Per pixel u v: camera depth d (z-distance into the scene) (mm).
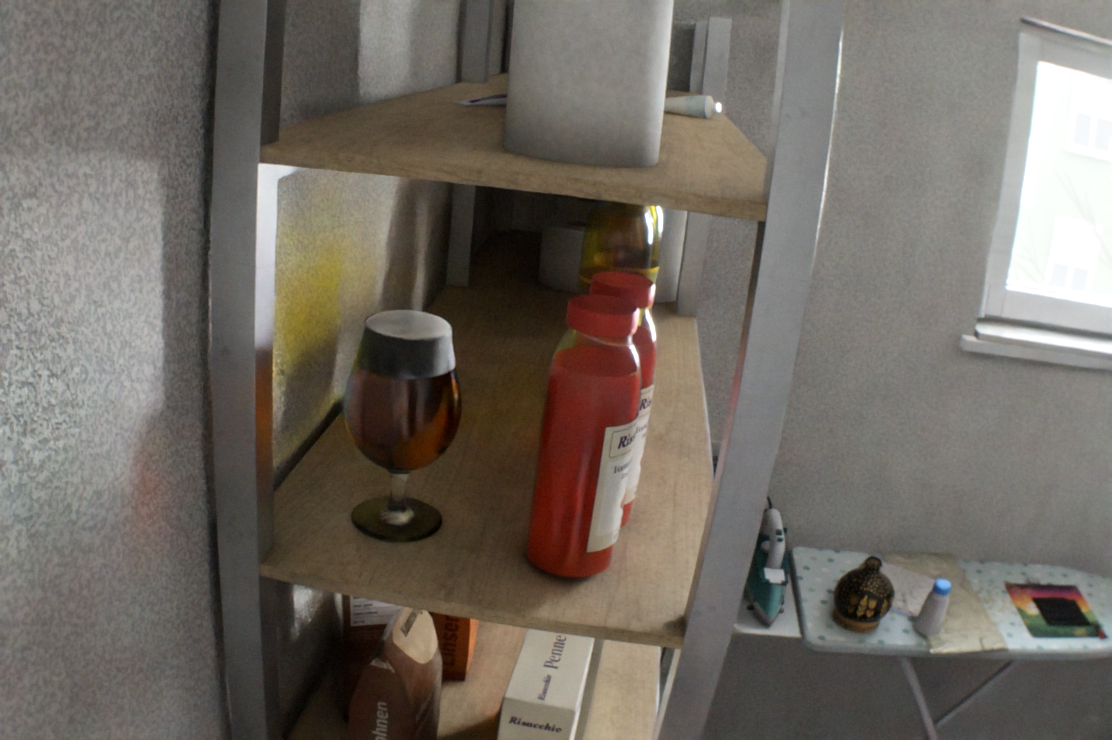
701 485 890
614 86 620
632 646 1135
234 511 694
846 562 1894
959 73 1673
